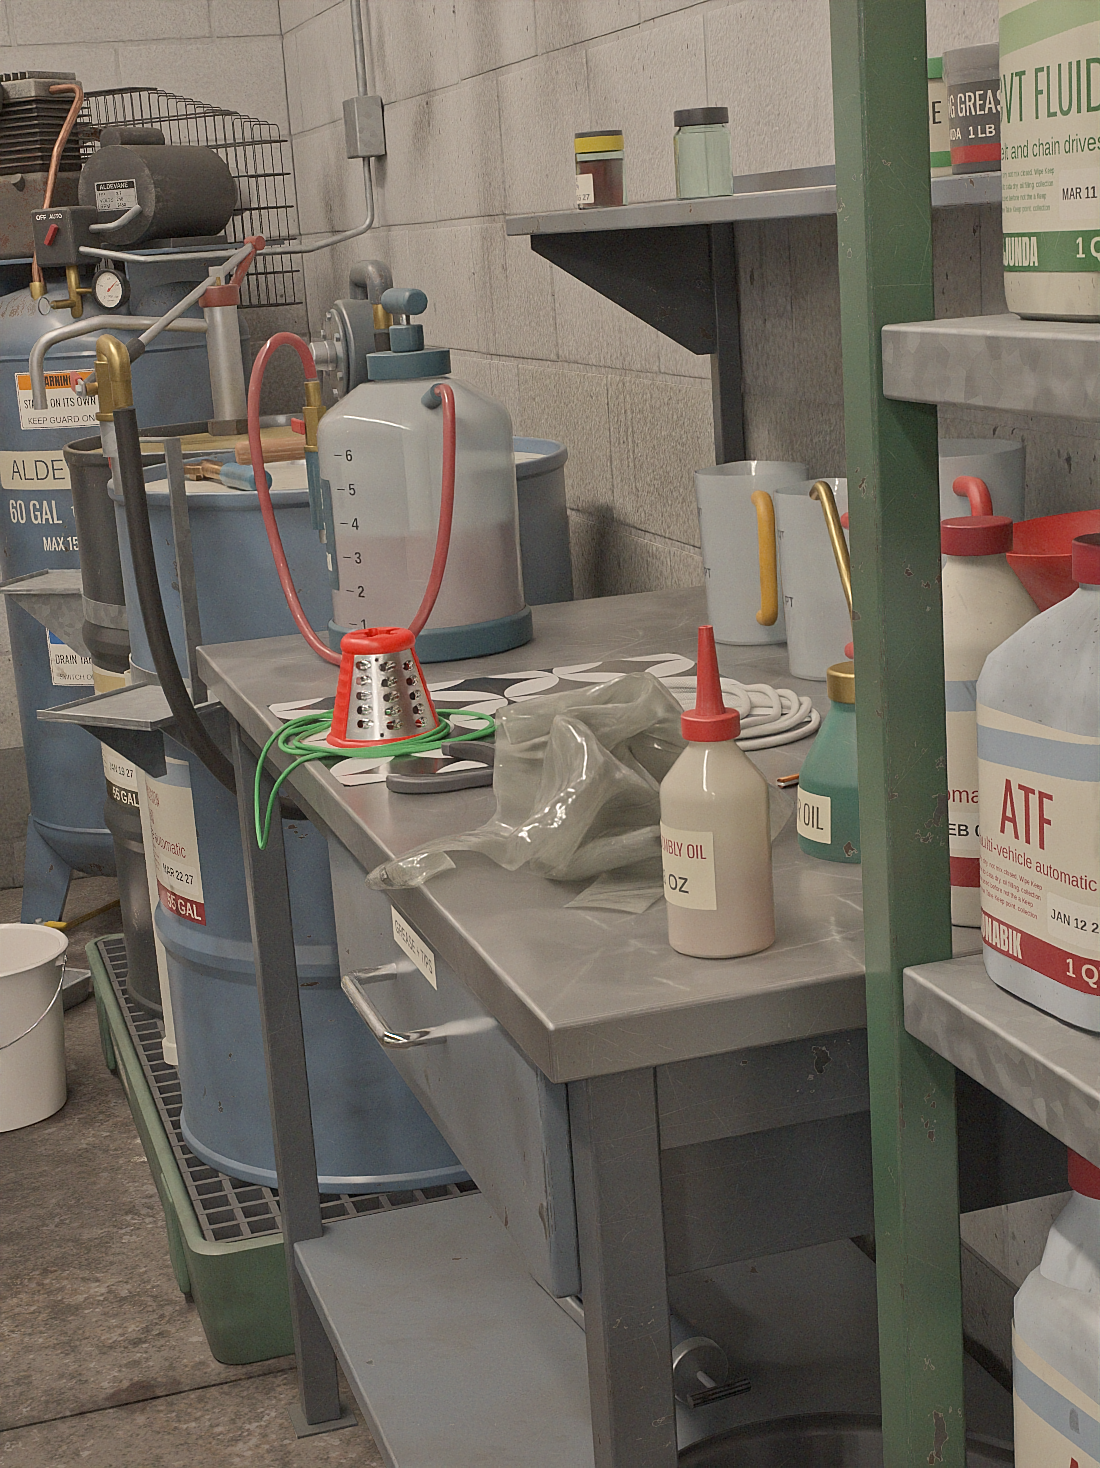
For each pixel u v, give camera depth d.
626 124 2.637
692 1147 1.250
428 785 1.628
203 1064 2.776
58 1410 2.553
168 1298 2.808
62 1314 2.786
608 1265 1.202
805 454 2.259
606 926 1.295
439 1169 2.703
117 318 3.478
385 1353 2.167
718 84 2.350
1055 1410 1.073
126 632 3.212
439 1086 1.470
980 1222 2.102
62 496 3.918
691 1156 1.251
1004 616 1.210
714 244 2.344
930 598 1.068
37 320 3.881
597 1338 1.225
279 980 2.357
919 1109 1.125
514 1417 2.033
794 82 2.165
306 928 2.630
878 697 1.076
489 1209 2.470
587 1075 1.153
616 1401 1.221
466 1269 2.331
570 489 3.043
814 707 1.826
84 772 4.042
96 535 3.219
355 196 4.074
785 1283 2.251
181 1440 2.470
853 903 1.305
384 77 3.745
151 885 3.124
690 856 1.212
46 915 4.311
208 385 3.955
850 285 1.045
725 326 2.366
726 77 2.327
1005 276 0.992
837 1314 2.181
